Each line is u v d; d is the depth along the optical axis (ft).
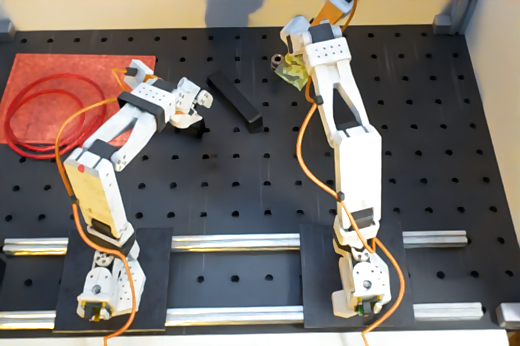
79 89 3.587
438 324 2.846
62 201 3.203
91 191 2.328
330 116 2.427
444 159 3.333
